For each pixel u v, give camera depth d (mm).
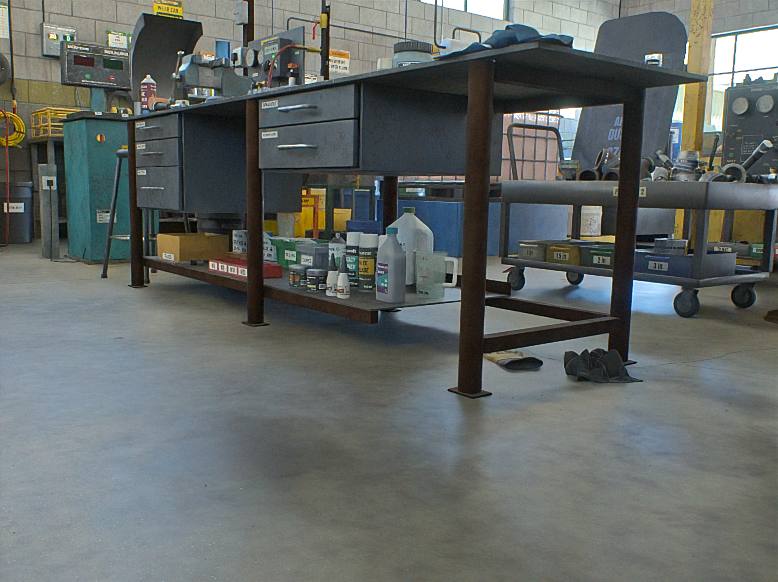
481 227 1780
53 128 6630
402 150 2252
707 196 2921
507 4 10178
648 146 3685
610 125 3881
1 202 5954
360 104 2149
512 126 3846
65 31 6633
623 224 2162
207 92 7605
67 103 6798
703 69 4782
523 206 6028
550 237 6282
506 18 10200
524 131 5968
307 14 8207
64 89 6768
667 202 3050
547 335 1995
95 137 4589
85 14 6798
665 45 3710
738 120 4392
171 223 7540
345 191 8120
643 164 3234
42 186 4863
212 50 7583
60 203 6866
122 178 4721
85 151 4583
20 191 6013
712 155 3092
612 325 2172
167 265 3450
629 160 2135
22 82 6550
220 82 2860
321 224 7257
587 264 3492
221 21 7605
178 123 3142
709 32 4772
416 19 9139
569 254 3570
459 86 2184
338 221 7331
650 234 7673
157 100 3440
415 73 1958
